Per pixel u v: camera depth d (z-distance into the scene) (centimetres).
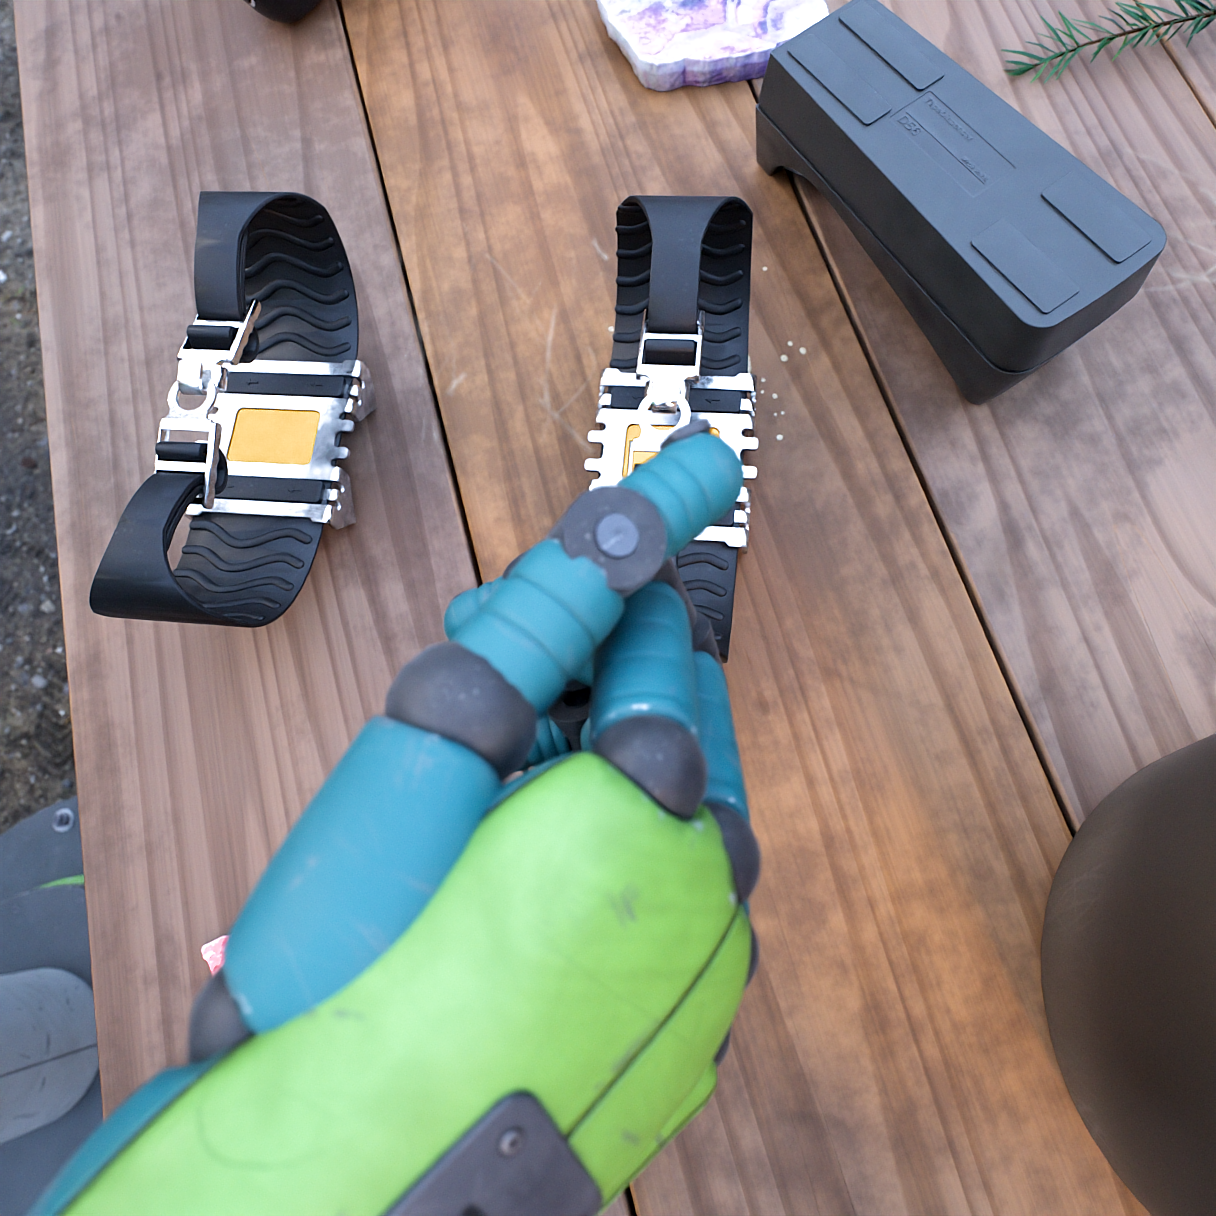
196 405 37.6
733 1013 13.1
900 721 30.9
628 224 31.2
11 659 118.5
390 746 11.4
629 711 12.5
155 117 42.7
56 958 92.3
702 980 11.9
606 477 32.2
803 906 29.4
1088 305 27.8
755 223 37.5
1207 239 35.2
